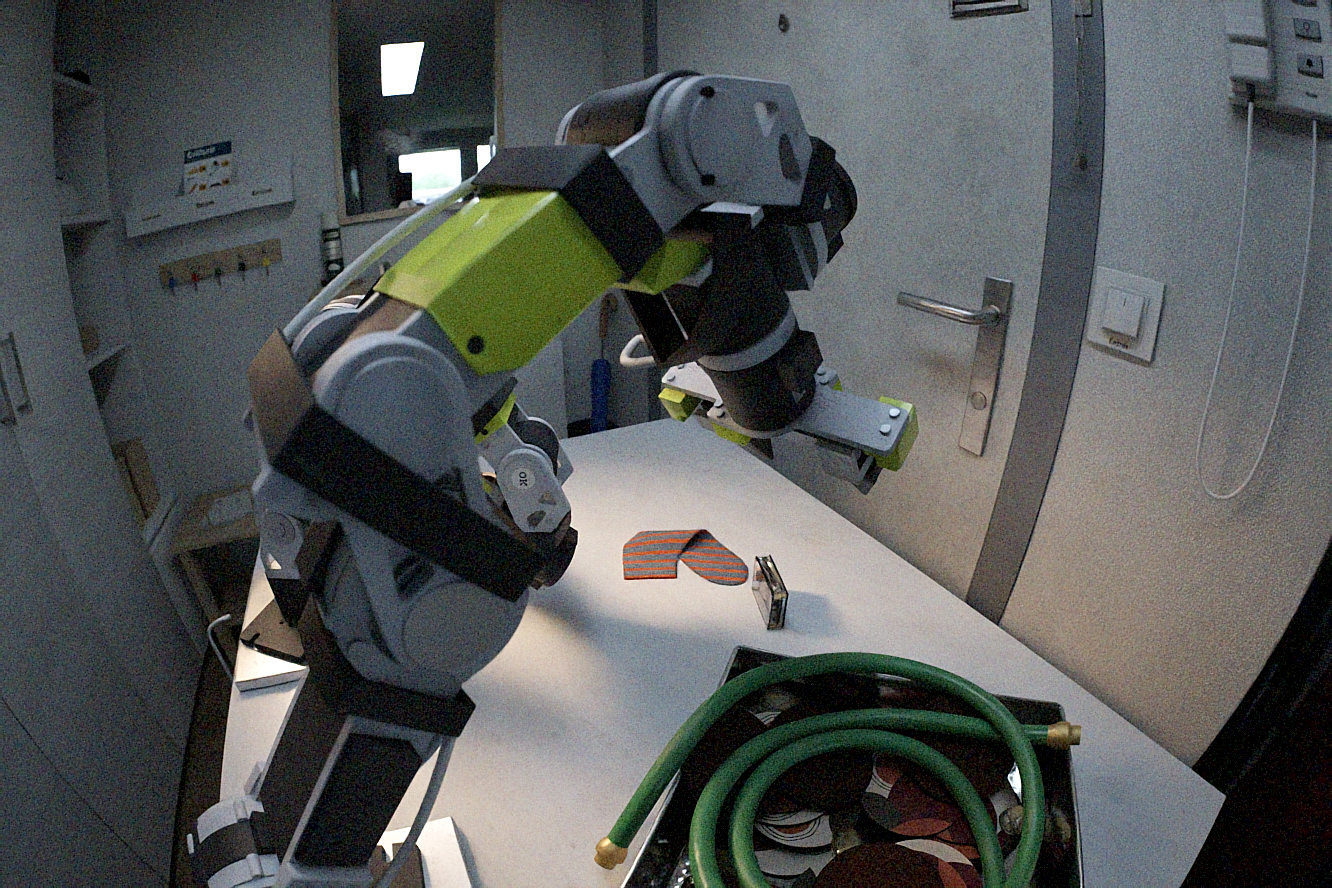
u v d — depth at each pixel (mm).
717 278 230
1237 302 346
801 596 628
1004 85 529
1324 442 275
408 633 170
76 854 452
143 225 1073
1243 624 363
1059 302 545
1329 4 136
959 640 538
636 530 762
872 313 846
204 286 1277
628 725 471
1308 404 289
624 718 478
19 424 632
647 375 1679
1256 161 286
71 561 748
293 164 1276
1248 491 361
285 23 1101
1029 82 497
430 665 179
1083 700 431
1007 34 496
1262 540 346
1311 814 309
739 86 189
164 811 785
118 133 984
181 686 1091
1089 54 410
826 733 387
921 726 377
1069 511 580
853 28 711
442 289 153
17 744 431
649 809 335
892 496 879
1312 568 289
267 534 495
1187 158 355
